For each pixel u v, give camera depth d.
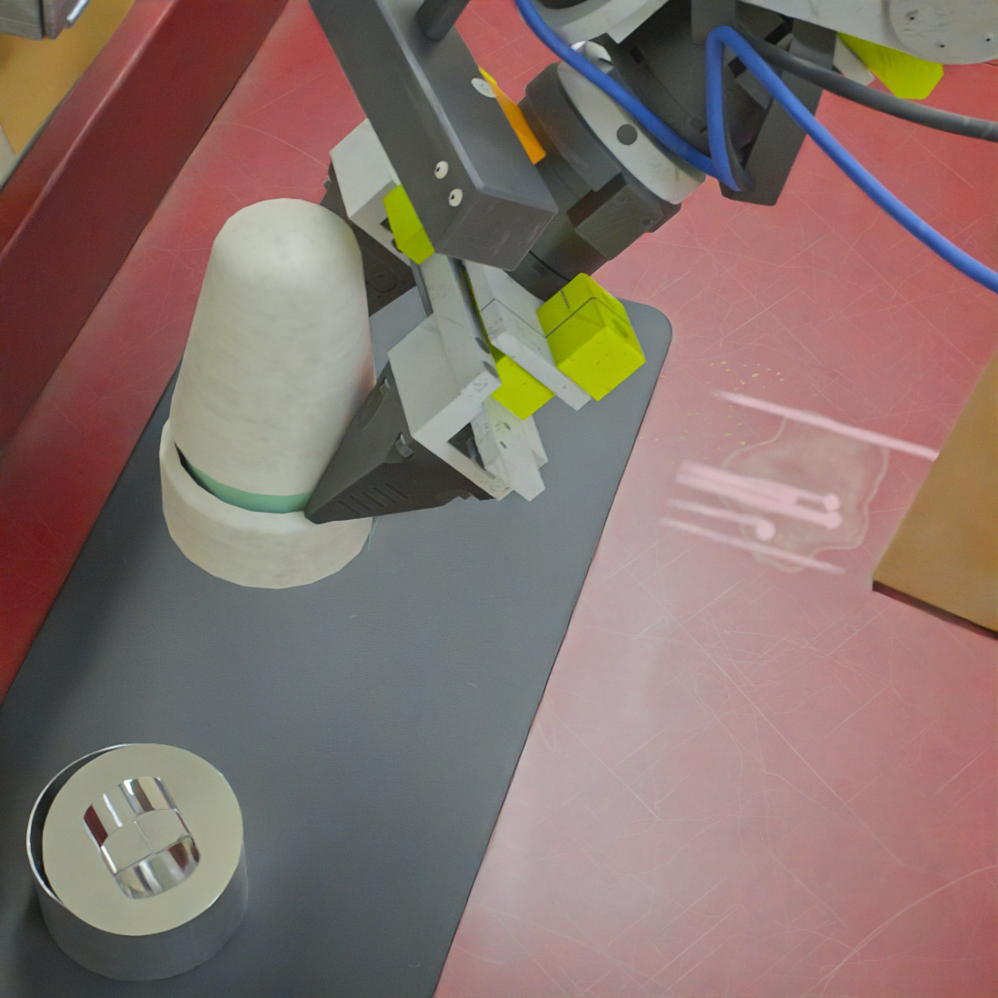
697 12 0.730
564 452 1.121
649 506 1.108
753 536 1.099
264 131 1.252
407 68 0.752
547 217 0.734
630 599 1.076
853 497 1.115
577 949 0.968
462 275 0.801
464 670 1.046
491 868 0.990
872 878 0.992
